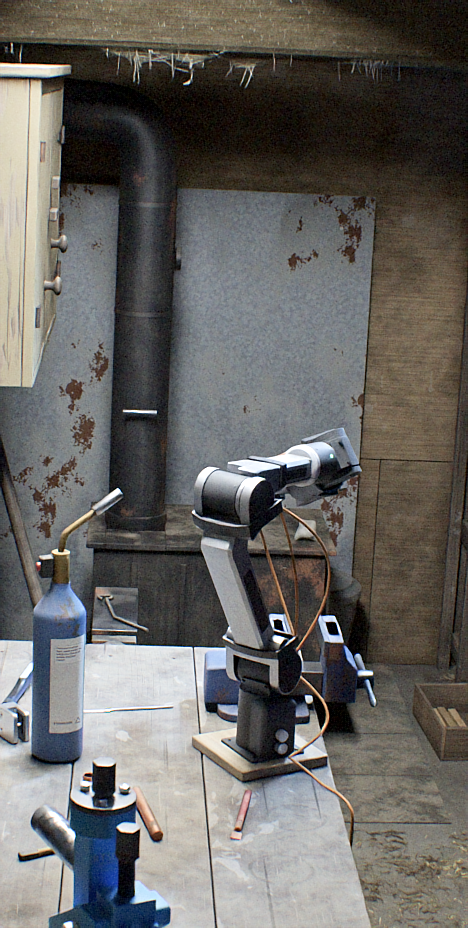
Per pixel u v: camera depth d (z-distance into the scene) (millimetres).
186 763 2405
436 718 4761
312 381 5211
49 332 3486
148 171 4374
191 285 5122
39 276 3058
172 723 2549
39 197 2955
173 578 4513
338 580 5107
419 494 5342
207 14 3619
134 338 4479
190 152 5054
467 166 5105
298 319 5163
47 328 3421
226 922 1954
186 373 5185
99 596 3596
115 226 5069
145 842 2151
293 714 2395
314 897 2025
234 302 5141
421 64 5009
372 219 5102
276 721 2382
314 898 2023
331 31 3641
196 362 5179
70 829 1706
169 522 4692
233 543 2249
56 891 2007
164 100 5013
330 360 5198
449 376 5257
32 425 5199
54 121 3345
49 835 1713
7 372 2962
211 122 5036
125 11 3609
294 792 2325
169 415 5214
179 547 4474
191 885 2041
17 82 2845
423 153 5089
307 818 2244
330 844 2170
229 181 5081
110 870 1617
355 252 5124
